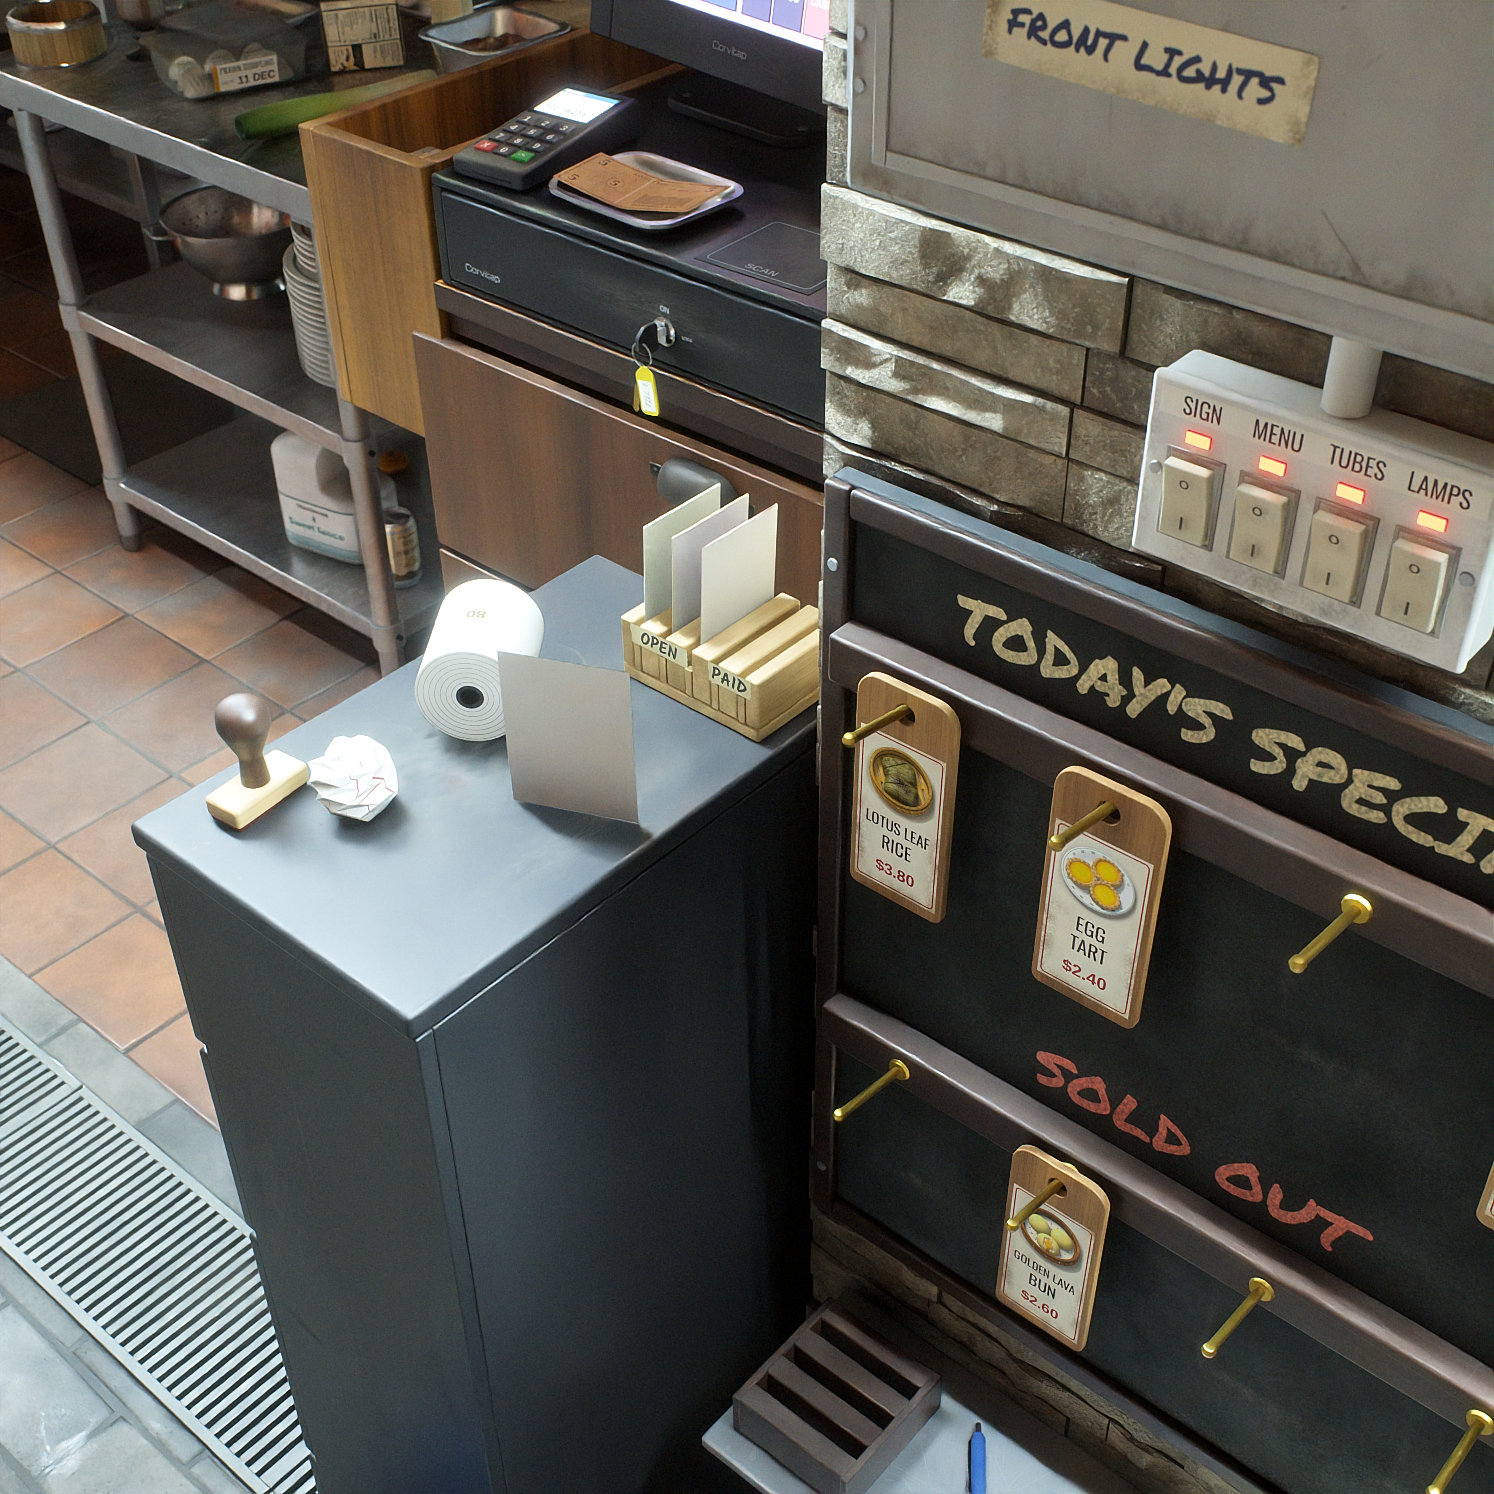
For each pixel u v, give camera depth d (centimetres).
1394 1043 94.5
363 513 268.2
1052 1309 118.6
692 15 166.5
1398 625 80.5
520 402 170.7
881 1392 132.8
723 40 164.5
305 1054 110.8
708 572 114.6
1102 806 94.1
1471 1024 90.7
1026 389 93.3
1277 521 81.1
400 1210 112.5
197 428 360.6
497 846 109.2
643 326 151.7
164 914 115.8
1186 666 91.8
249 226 308.1
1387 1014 93.9
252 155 244.3
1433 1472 108.0
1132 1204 110.7
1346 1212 102.5
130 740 283.0
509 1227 114.1
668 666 119.0
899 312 95.8
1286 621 89.5
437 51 264.1
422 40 281.1
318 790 109.3
